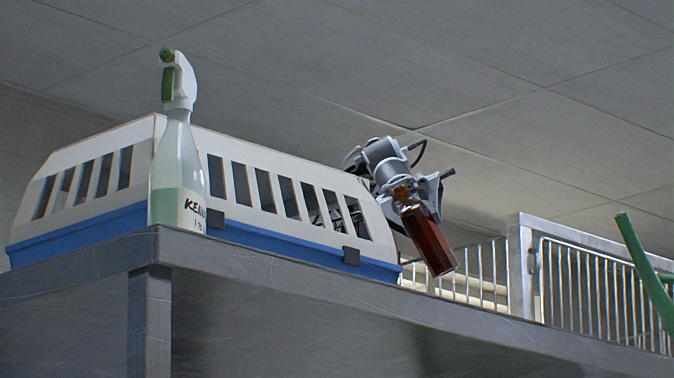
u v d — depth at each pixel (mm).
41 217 2734
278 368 2685
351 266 2739
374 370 2704
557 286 8612
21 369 2680
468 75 6544
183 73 2375
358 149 3198
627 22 6115
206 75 6515
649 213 8063
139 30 6134
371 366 2680
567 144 7227
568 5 5983
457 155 7333
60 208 6656
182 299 2324
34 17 6018
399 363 2665
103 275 2172
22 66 6409
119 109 6813
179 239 2138
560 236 5534
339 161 7383
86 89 6622
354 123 6983
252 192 2639
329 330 2479
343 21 6088
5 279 2305
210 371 2699
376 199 3120
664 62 6446
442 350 2594
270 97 6722
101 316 2399
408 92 6692
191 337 2507
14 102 6616
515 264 5391
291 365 2668
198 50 6302
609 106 6845
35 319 2411
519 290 5359
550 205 7947
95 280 2182
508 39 6244
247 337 2510
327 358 2630
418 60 6410
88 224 2565
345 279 2318
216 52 6320
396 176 3110
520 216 5420
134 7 5959
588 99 6776
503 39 6243
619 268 8882
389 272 2794
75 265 2213
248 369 2689
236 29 6138
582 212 8048
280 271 2241
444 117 6934
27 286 2270
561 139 7173
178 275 2222
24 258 2665
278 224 2651
